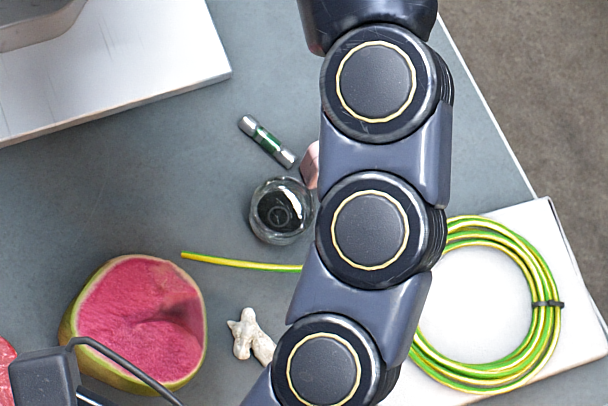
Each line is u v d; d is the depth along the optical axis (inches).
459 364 41.52
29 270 40.01
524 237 44.32
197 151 43.04
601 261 79.51
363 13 21.07
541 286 43.31
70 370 21.06
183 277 39.75
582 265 79.06
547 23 84.82
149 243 41.43
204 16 44.21
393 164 20.90
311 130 44.46
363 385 20.48
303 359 20.50
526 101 82.23
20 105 41.23
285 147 43.50
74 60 42.31
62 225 40.84
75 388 21.18
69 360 21.14
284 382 20.61
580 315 43.82
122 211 41.56
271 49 45.17
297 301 20.89
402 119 20.85
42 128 41.19
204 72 43.45
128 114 42.84
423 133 20.93
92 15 43.07
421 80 20.89
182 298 39.60
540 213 44.83
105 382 38.03
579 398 43.52
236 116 43.89
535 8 84.99
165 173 42.45
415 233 20.63
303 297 20.85
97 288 38.39
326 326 20.64
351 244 20.58
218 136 43.44
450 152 22.27
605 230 80.38
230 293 41.56
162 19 43.73
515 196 45.67
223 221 42.39
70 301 40.02
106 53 42.72
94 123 42.39
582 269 78.96
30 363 20.85
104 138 42.30
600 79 84.35
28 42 41.78
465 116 46.30
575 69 84.11
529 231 44.46
